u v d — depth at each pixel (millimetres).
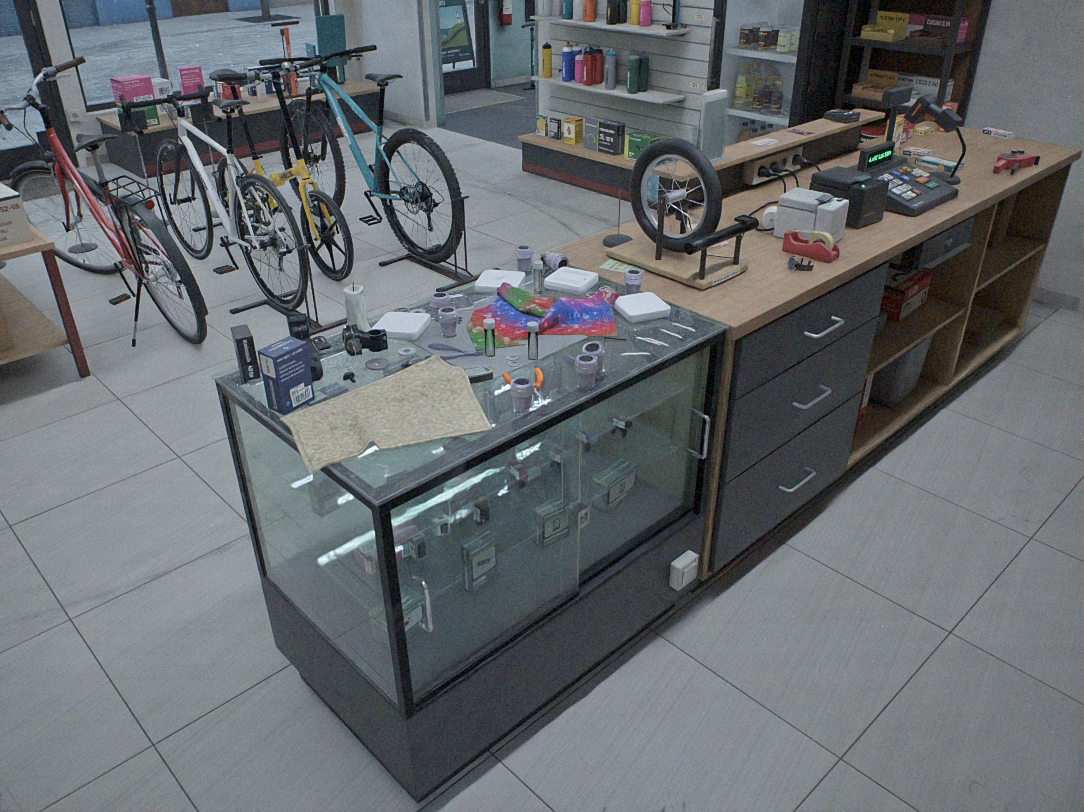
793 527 2858
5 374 3809
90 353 3980
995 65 4168
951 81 4292
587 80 5815
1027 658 2358
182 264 3584
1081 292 4254
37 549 2785
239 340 1790
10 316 3907
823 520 2888
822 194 2521
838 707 2227
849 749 2117
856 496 3000
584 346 1827
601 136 5889
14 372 3825
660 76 5620
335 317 4289
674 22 5329
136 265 3853
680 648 2408
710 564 2476
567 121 6067
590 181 6009
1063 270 4279
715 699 2253
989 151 3419
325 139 5339
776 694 2266
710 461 2255
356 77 8083
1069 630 2444
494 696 1958
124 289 4619
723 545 2456
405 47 7467
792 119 4404
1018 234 3727
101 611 2541
